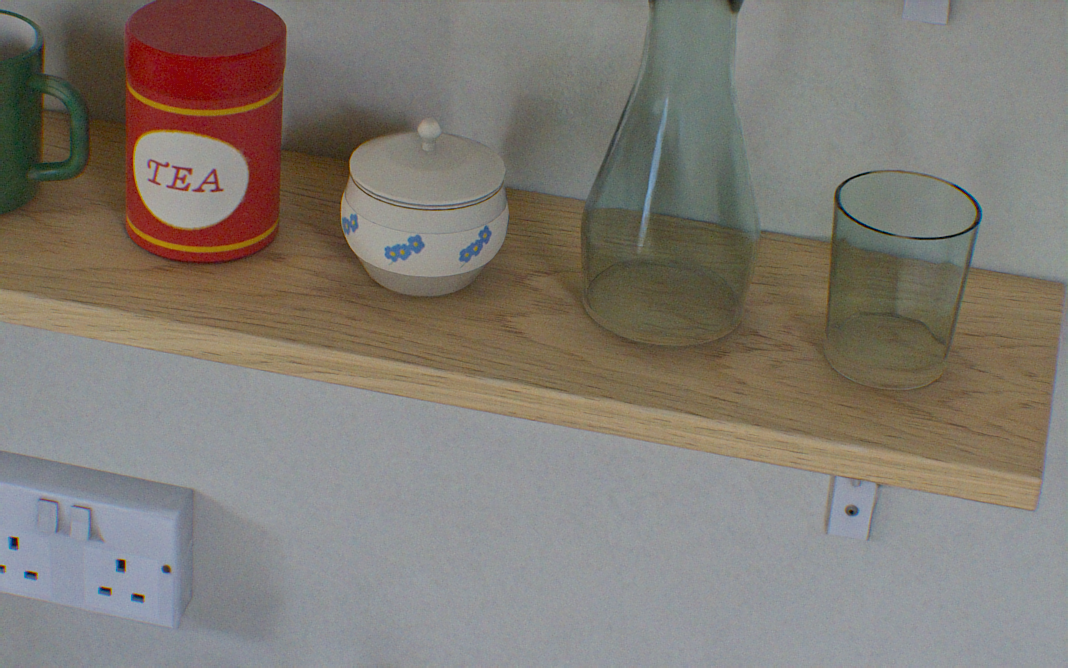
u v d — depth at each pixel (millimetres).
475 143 1443
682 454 1613
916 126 1479
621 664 1696
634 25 1489
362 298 1428
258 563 1723
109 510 1684
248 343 1388
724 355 1403
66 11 1566
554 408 1365
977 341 1434
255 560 1723
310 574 1718
